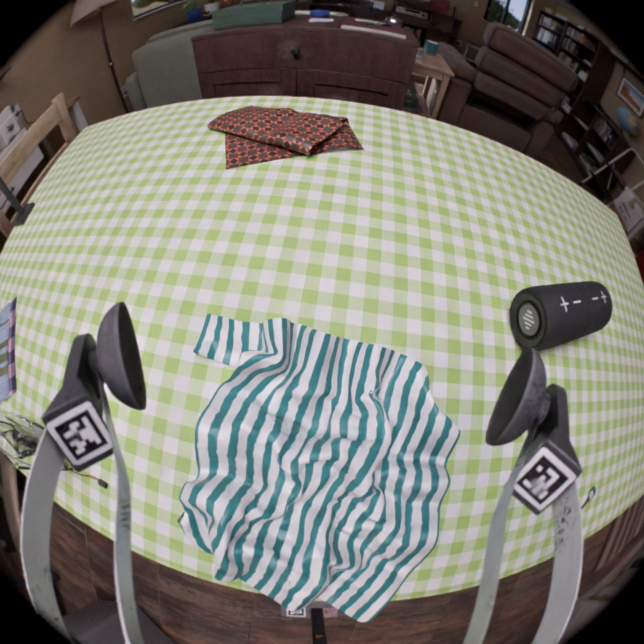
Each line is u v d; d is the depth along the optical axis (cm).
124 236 35.7
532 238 39.4
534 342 28.5
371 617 17.6
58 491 22.0
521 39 60.5
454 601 68.7
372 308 33.2
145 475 25.1
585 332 27.7
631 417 28.1
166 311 32.0
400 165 42.6
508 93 104.3
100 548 68.9
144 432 26.9
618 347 33.2
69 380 6.3
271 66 70.3
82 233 36.0
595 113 137.9
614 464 25.2
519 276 36.3
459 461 27.3
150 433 26.9
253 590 21.1
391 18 61.2
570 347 32.7
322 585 18.3
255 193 38.7
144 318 31.5
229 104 49.0
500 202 41.6
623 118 80.8
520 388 10.3
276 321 26.9
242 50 63.5
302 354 28.2
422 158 43.8
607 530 67.8
